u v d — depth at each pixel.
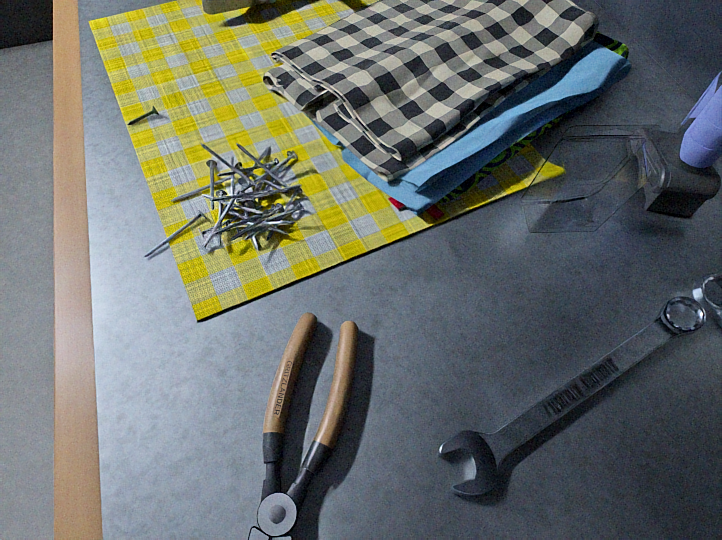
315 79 0.489
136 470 0.322
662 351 0.376
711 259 0.422
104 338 0.370
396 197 0.437
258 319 0.382
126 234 0.421
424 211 0.439
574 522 0.312
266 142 0.479
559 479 0.325
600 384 0.352
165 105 0.504
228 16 0.589
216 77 0.529
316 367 0.362
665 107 0.525
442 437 0.338
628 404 0.353
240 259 0.407
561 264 0.415
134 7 0.599
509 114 0.471
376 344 0.373
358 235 0.423
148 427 0.337
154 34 0.567
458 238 0.427
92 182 0.451
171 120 0.492
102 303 0.386
